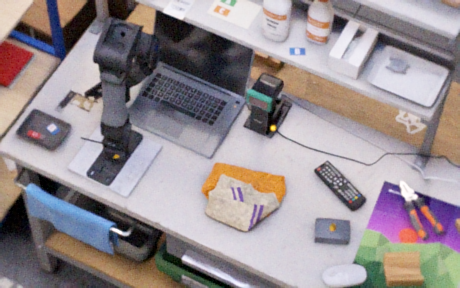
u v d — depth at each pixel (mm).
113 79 2743
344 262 2852
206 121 3074
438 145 3270
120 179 2967
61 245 3461
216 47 3047
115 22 2741
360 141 3066
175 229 2895
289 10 2684
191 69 3135
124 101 2842
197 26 3034
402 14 2422
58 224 3081
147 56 2976
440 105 2834
